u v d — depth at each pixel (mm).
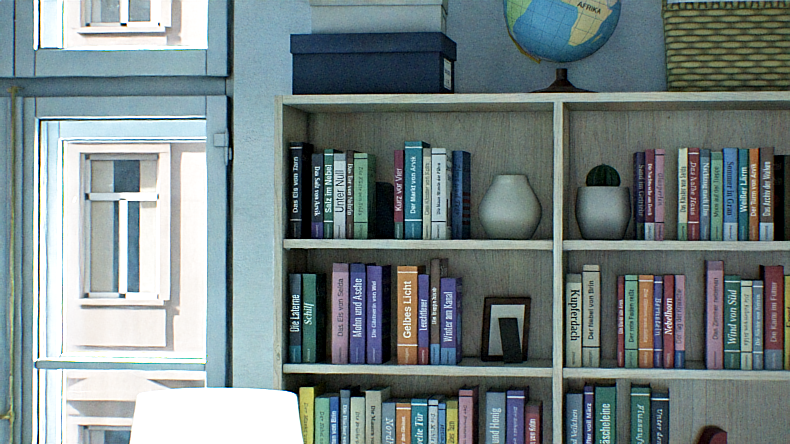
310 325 3700
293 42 3704
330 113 3938
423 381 3905
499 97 3602
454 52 3834
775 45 3553
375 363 3677
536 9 3620
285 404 3247
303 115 3890
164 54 4105
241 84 3998
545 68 3900
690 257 3823
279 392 3411
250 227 3993
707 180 3586
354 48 3680
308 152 3774
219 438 3159
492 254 3884
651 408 3597
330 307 3935
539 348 3868
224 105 4083
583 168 3857
